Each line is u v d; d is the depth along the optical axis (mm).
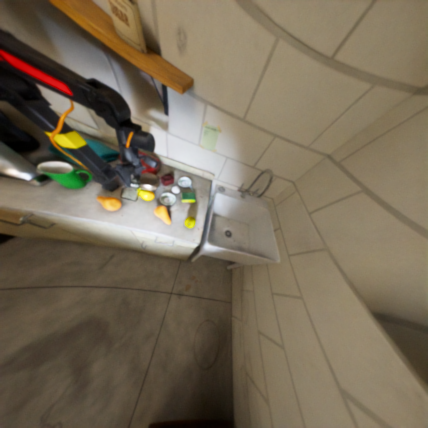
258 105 599
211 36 489
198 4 460
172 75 469
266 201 1122
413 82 556
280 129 665
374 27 475
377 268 478
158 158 880
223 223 1194
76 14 403
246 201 1030
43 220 686
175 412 914
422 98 550
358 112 606
